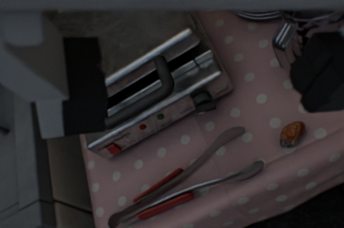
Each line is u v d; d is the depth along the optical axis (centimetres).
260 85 58.4
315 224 116.6
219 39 66.1
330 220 115.2
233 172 54.3
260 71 59.5
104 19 61.3
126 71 54.4
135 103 51.5
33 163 62.6
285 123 53.9
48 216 58.5
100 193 63.6
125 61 54.8
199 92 56.5
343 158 50.5
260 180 51.8
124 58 55.2
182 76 57.5
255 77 59.4
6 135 70.2
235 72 61.6
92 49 8.5
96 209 62.6
